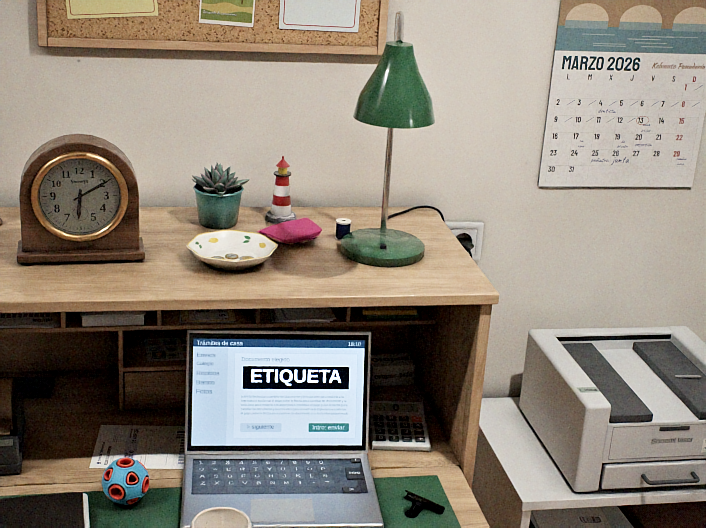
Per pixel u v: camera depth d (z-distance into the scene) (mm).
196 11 2054
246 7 2066
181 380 2105
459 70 2197
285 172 2102
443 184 2278
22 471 1896
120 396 2095
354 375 1971
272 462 1937
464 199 2298
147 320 2078
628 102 2279
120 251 1879
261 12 2076
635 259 2421
